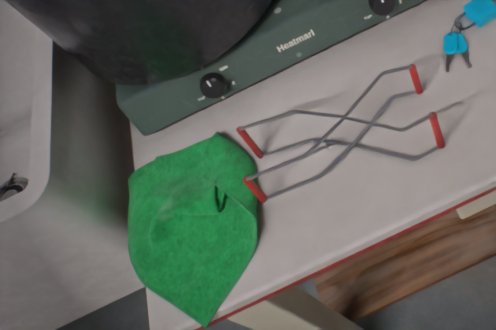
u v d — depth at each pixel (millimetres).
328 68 728
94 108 773
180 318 591
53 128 655
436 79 666
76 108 726
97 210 670
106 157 743
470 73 657
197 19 617
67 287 743
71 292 757
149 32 601
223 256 614
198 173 681
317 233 599
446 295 1234
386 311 1253
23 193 602
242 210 641
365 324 1250
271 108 718
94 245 687
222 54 698
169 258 634
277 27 696
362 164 631
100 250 701
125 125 843
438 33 705
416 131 634
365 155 636
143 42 610
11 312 741
